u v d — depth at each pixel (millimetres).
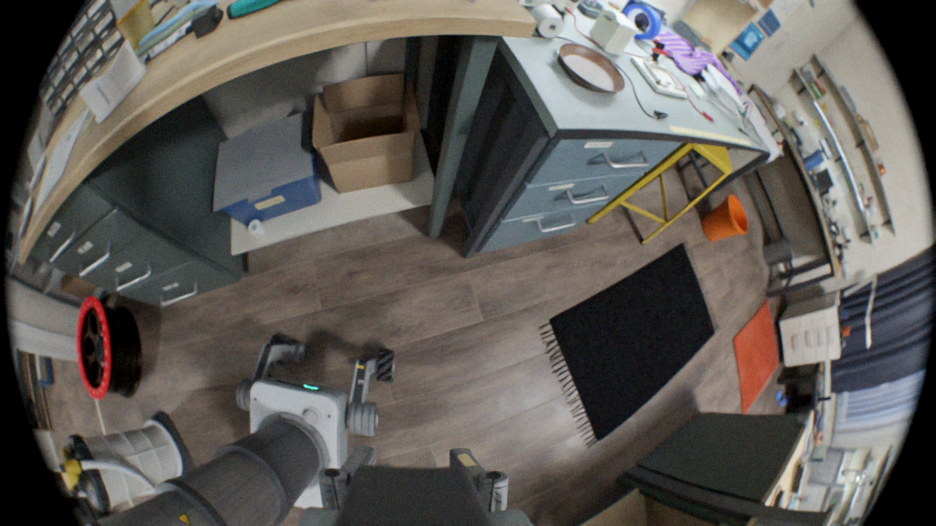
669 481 779
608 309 1211
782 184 1562
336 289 1012
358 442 882
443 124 1067
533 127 464
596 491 980
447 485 58
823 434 879
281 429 460
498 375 1049
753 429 725
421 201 975
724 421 936
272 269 974
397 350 1002
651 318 1249
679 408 1164
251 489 248
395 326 1023
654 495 757
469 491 55
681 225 1477
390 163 850
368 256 1068
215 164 710
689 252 1436
